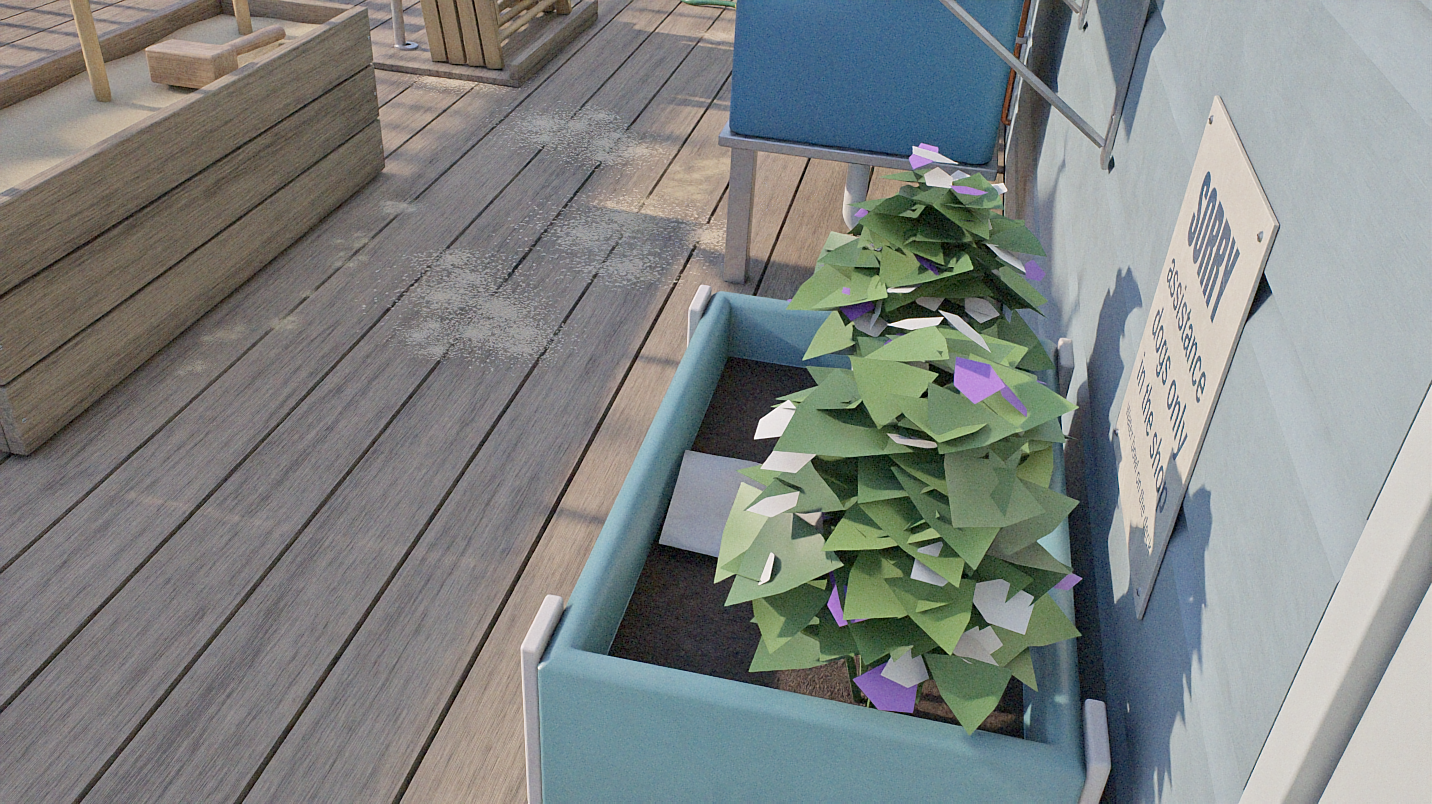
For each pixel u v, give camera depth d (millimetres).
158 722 1215
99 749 1184
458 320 1940
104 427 1637
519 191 2394
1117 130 1115
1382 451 410
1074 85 1541
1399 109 447
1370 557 406
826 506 638
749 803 719
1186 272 726
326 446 1628
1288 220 555
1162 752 621
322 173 2181
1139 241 913
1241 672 517
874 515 596
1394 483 397
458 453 1631
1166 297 770
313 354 1826
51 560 1408
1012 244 926
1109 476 878
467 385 1777
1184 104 852
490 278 2071
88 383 1647
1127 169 1023
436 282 2047
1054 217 1514
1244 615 525
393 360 1825
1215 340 634
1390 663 402
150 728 1208
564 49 3209
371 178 2375
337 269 2072
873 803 696
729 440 997
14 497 1502
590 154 2584
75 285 1591
